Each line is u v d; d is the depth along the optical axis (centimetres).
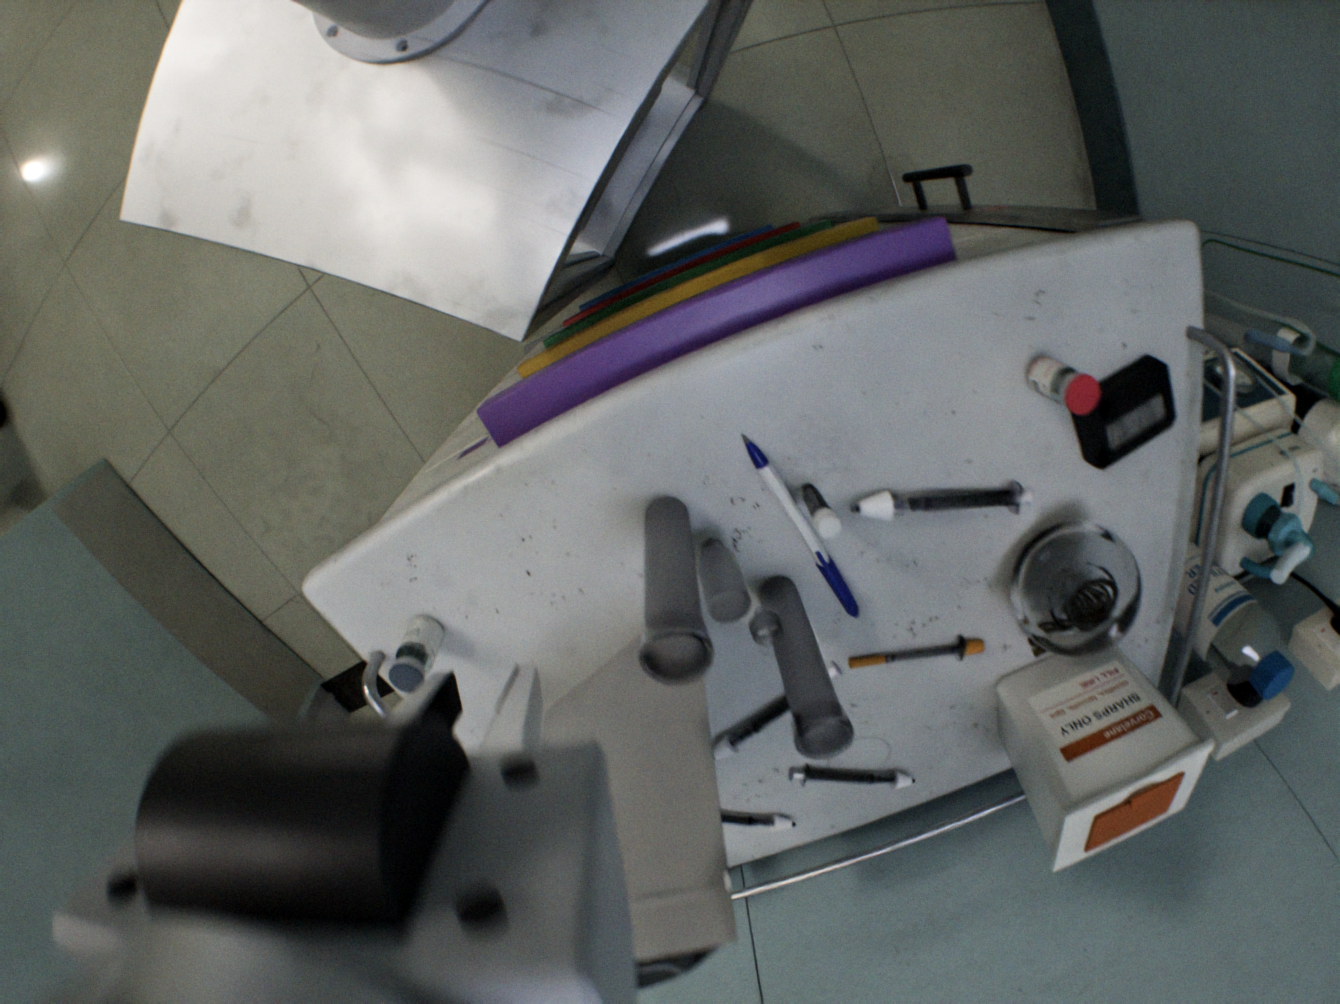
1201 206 63.6
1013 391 28.8
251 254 76.6
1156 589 40.6
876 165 87.1
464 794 8.3
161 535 108.1
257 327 87.4
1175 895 40.4
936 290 24.8
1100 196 87.3
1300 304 54.5
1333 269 44.0
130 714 87.2
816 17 65.3
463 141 24.1
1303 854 35.5
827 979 49.8
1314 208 40.9
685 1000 53.2
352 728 6.8
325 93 19.3
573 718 35.6
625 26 20.8
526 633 36.1
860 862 57.5
